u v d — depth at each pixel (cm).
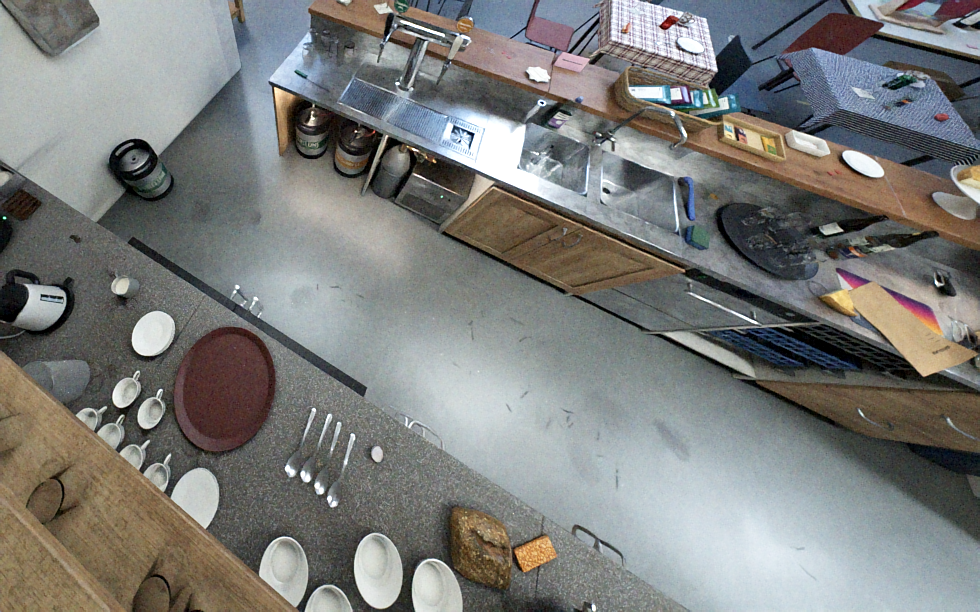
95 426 104.0
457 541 92.8
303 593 86.2
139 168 213.2
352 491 101.6
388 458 105.9
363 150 229.8
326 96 190.5
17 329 123.2
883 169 149.8
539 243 188.1
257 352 120.0
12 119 160.9
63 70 173.2
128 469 68.6
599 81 176.8
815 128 286.0
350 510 99.3
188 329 124.5
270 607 59.2
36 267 135.4
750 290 139.1
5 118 158.0
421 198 228.6
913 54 366.6
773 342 164.0
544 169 190.5
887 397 147.7
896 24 272.0
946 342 125.7
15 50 150.0
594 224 154.5
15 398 74.5
